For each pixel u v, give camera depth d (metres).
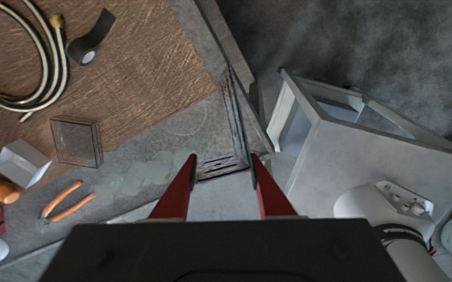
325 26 1.075
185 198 0.139
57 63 0.427
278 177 1.459
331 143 0.497
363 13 1.040
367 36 1.078
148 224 0.097
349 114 0.921
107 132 0.497
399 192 0.524
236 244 0.090
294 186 0.553
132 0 0.383
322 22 1.069
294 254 0.087
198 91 0.440
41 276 0.078
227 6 1.074
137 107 0.466
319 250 0.088
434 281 0.340
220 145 0.488
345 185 0.540
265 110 1.276
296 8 1.054
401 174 0.515
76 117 0.487
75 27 0.409
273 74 1.189
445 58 1.090
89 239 0.091
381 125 1.256
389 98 1.191
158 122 0.476
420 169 0.505
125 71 0.436
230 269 0.082
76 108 0.478
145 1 0.382
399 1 1.009
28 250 0.702
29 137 0.520
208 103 0.450
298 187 0.553
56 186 0.578
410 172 0.511
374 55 1.110
